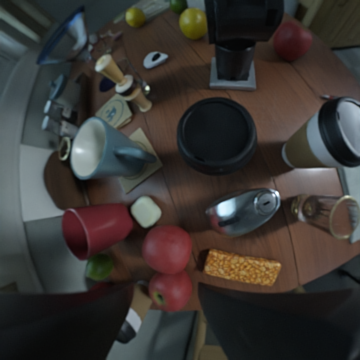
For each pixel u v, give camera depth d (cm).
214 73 17.8
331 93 12.7
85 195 24.6
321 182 13.6
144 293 17.1
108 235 15.8
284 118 15.6
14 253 13.7
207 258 16.6
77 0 28.2
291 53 12.6
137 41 25.4
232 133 7.9
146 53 23.8
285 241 14.8
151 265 13.4
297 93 14.8
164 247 13.2
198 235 18.5
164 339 36.6
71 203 21.0
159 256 12.8
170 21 22.9
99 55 30.5
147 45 24.1
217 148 8.0
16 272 12.4
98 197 24.6
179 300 12.7
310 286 61.6
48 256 21.4
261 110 16.7
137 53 24.7
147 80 22.8
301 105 14.7
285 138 15.6
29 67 22.7
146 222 18.7
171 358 31.4
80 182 25.2
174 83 21.0
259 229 16.1
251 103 17.1
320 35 41.9
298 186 14.8
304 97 14.5
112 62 11.2
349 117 5.2
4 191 15.7
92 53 32.5
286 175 15.4
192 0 17.4
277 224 15.4
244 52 11.3
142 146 21.4
